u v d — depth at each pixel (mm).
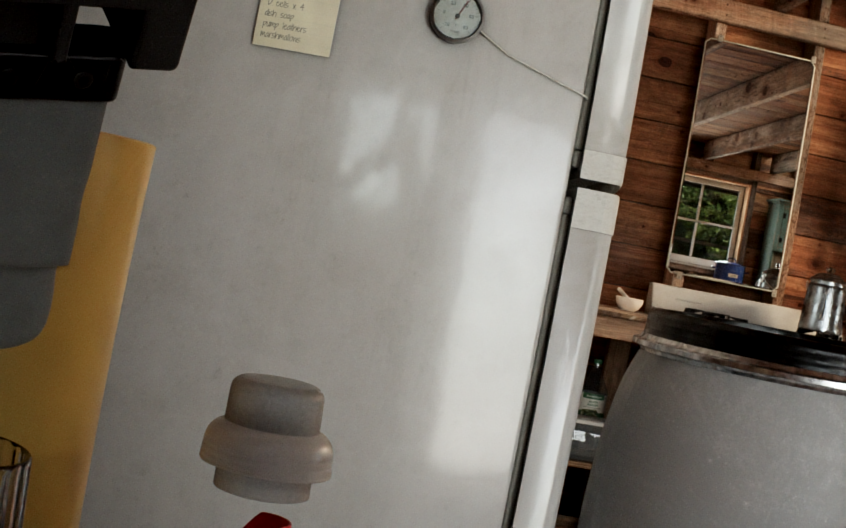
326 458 533
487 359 1462
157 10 217
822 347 1436
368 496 1458
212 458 522
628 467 1537
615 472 1560
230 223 1443
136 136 1435
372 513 1459
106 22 1431
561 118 1460
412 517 1461
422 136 1452
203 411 1446
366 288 1453
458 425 1462
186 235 1441
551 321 1476
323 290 1450
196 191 1441
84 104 232
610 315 3780
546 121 1459
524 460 1478
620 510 1530
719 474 1437
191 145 1439
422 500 1462
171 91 1436
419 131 1452
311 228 1448
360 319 1453
